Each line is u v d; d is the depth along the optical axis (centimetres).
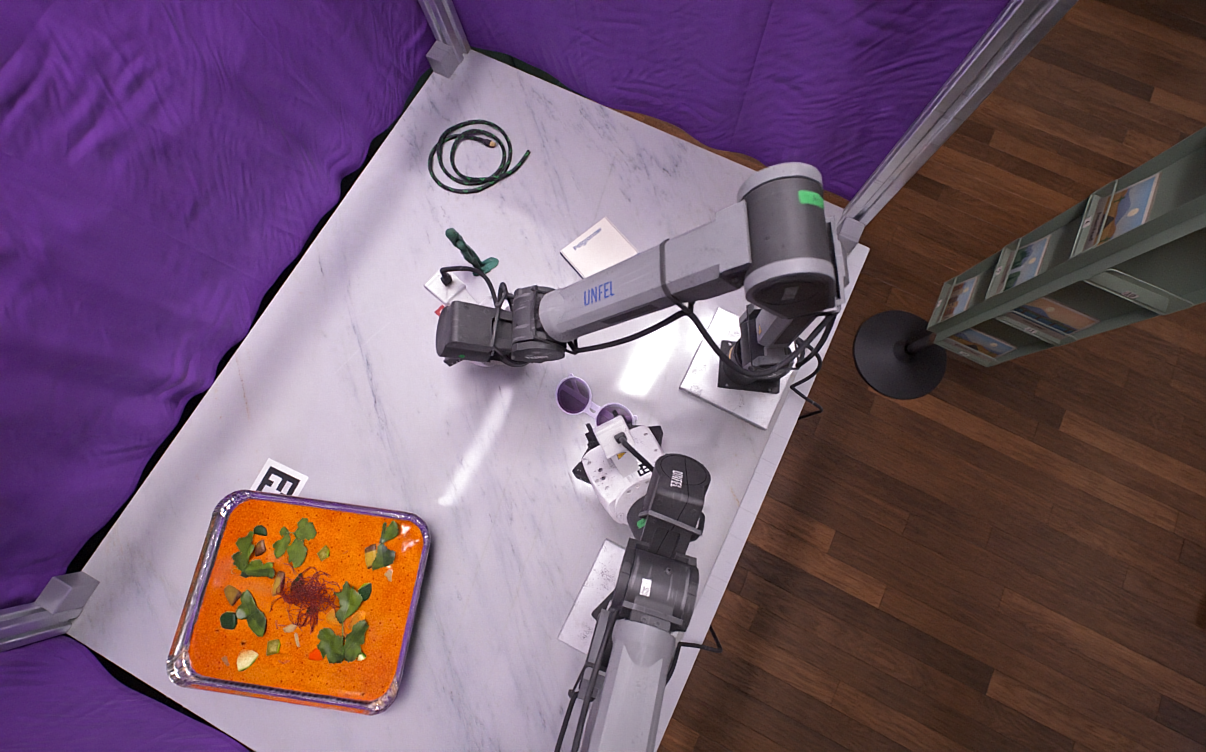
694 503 40.2
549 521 67.7
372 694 58.9
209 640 60.2
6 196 44.4
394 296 75.1
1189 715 134.9
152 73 50.5
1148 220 73.8
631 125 81.9
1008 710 135.2
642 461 45.5
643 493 50.8
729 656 138.2
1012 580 142.7
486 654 64.0
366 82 74.0
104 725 56.6
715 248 31.8
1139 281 76.4
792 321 42.4
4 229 45.0
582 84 80.8
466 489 68.6
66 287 51.5
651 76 74.1
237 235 66.5
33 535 60.0
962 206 169.8
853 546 144.8
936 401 154.5
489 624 64.8
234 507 63.5
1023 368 156.9
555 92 83.4
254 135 62.0
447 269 50.8
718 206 78.6
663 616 36.5
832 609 140.9
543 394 71.7
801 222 28.7
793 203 29.0
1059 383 155.8
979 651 138.5
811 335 38.9
